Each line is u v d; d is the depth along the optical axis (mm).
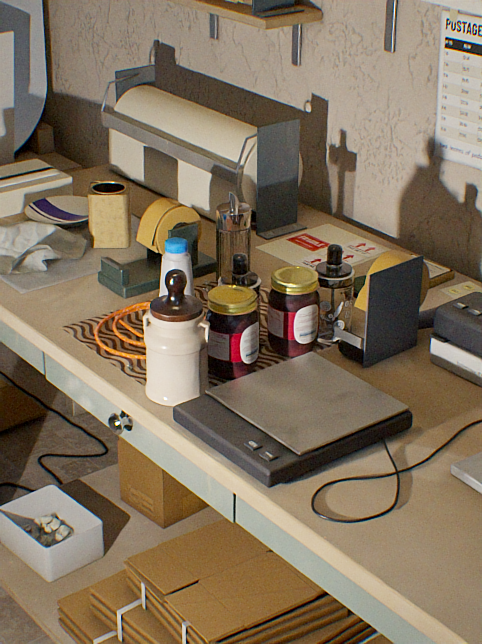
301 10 2376
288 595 2254
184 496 2822
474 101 2141
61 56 3247
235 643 2194
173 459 1853
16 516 2770
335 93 2427
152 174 2578
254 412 1720
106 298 2138
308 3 2419
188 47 2780
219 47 2688
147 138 2535
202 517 2854
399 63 2265
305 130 2530
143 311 2091
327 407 1734
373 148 2382
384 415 1715
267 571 2317
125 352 1955
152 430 1796
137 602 2370
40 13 3175
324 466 1668
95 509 2879
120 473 2879
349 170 2455
